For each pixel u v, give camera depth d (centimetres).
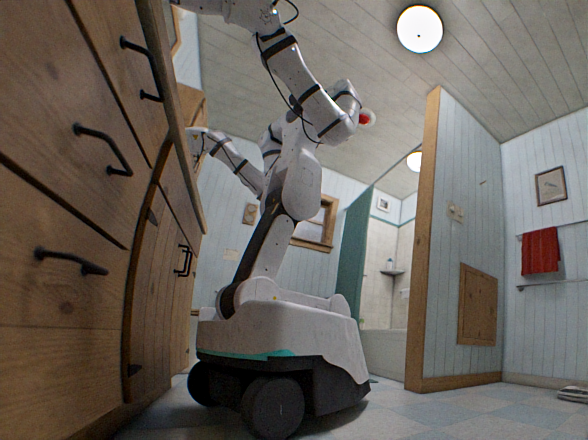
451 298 147.6
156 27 12.9
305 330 59.7
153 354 45.3
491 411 101.6
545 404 114.9
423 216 136.1
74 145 11.0
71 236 14.2
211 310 64.9
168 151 32.4
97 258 19.8
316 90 43.2
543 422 85.4
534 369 172.7
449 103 140.3
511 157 185.5
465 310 155.6
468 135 157.1
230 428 55.4
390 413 91.6
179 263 60.3
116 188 20.2
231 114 132.9
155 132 24.8
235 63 91.0
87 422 18.6
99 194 17.1
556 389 158.3
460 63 112.0
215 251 168.2
